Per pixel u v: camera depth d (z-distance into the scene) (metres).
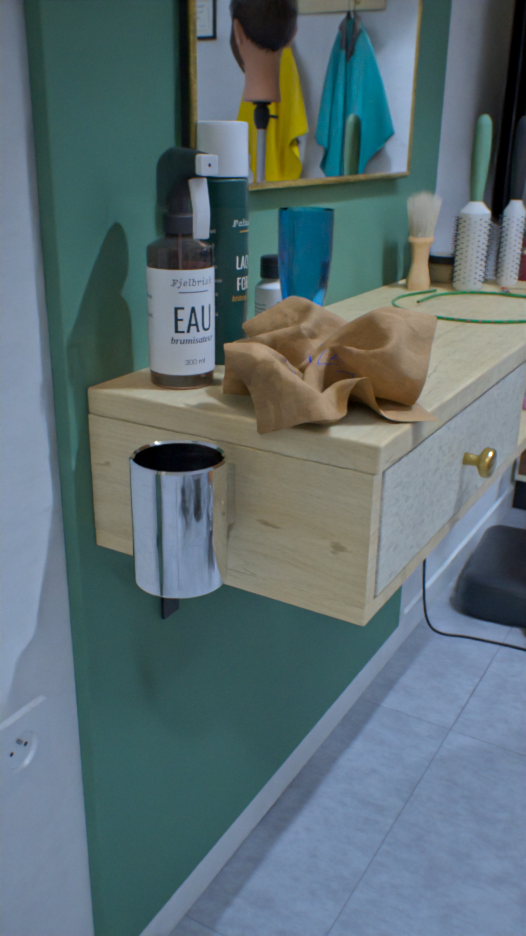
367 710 1.681
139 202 0.825
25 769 0.866
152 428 0.785
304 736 1.479
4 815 0.863
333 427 0.711
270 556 0.761
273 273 0.939
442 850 1.355
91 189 0.765
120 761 0.992
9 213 0.716
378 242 1.334
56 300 0.763
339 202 1.192
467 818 1.419
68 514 0.841
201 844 1.216
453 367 0.903
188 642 1.072
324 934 1.209
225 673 1.176
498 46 1.702
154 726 1.042
